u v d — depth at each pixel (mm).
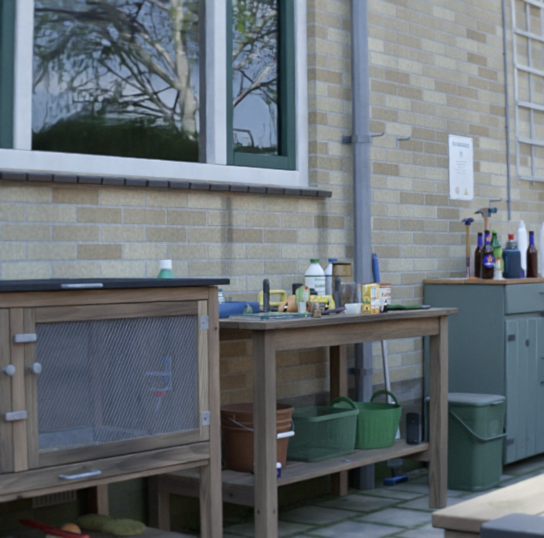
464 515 2008
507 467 5658
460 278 5812
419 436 4744
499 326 5448
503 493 2191
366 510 4750
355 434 4665
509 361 5438
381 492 5126
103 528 3758
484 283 5486
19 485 3072
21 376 3089
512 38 6488
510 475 5445
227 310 4153
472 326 5537
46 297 3160
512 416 5466
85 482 3272
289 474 4134
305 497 5012
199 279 3588
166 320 3533
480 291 5509
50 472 3158
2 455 3036
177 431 3582
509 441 5439
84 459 3261
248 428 4130
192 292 3606
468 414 5070
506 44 6400
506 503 2097
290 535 4331
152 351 3854
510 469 5599
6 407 3050
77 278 3880
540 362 5689
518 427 5514
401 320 4529
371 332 4373
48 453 3159
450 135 5943
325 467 4269
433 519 2039
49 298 3169
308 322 4016
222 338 4500
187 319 3756
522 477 5376
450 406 5123
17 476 3068
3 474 3047
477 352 5521
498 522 1664
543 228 5858
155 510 4210
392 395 4873
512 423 5467
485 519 1977
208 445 3653
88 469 3266
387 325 4455
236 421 4159
